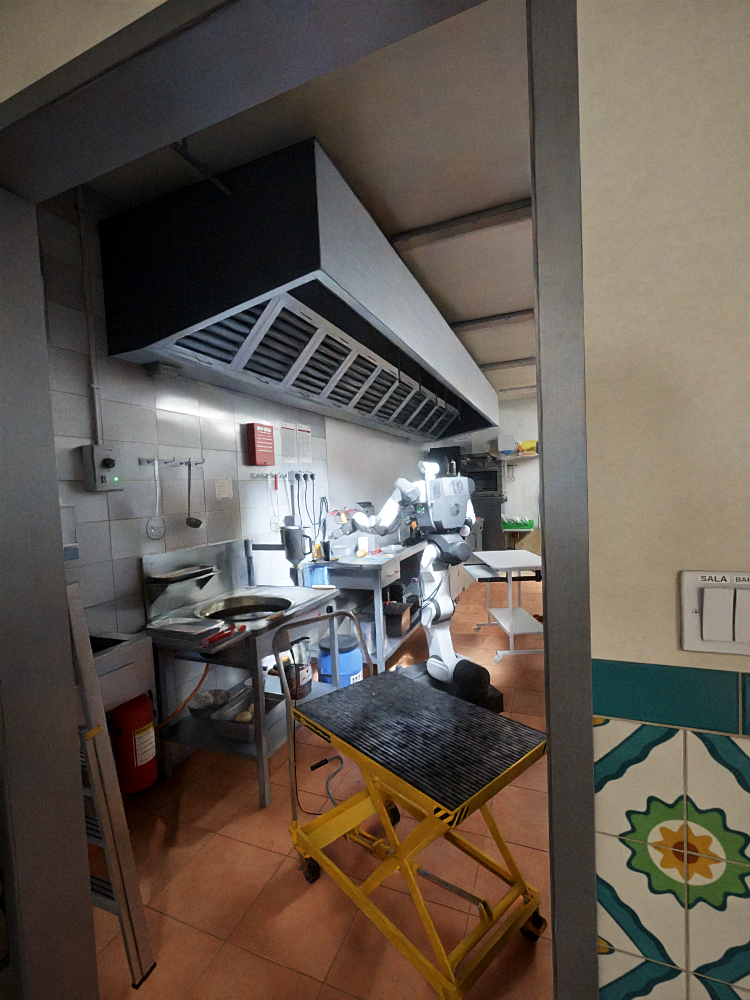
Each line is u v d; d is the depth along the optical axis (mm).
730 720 476
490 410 5588
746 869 480
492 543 7203
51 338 1811
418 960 1182
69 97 784
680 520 482
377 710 1516
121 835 1237
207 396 2613
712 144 451
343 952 1351
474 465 7233
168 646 1800
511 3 1299
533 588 5829
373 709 1525
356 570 3144
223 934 1424
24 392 1031
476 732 1353
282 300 2385
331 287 1754
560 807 540
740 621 455
